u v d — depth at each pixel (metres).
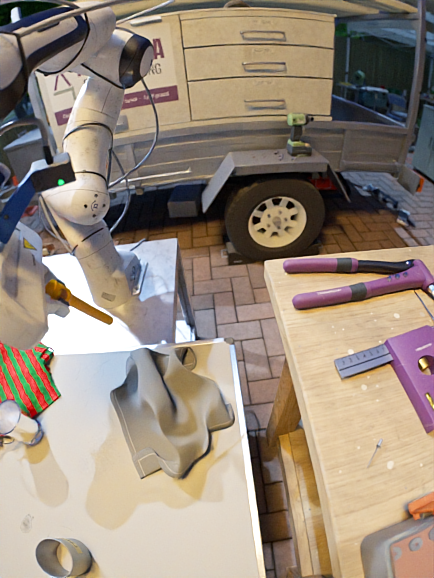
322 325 0.357
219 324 1.466
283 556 0.685
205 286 1.669
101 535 0.307
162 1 1.208
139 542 0.304
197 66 1.085
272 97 1.216
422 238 1.870
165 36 0.963
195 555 0.290
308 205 1.475
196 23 0.931
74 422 0.450
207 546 0.300
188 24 0.932
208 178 1.523
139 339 0.691
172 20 0.910
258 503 0.845
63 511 0.330
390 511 0.186
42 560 0.230
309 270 0.421
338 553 0.169
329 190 2.453
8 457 0.388
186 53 1.035
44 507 0.330
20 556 0.250
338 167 1.540
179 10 1.403
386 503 0.193
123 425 0.439
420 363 0.280
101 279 0.714
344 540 0.176
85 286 0.848
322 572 0.500
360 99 4.932
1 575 0.207
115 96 0.500
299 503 0.686
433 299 0.366
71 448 0.414
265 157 1.330
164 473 0.386
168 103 1.205
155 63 1.053
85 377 0.519
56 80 1.022
